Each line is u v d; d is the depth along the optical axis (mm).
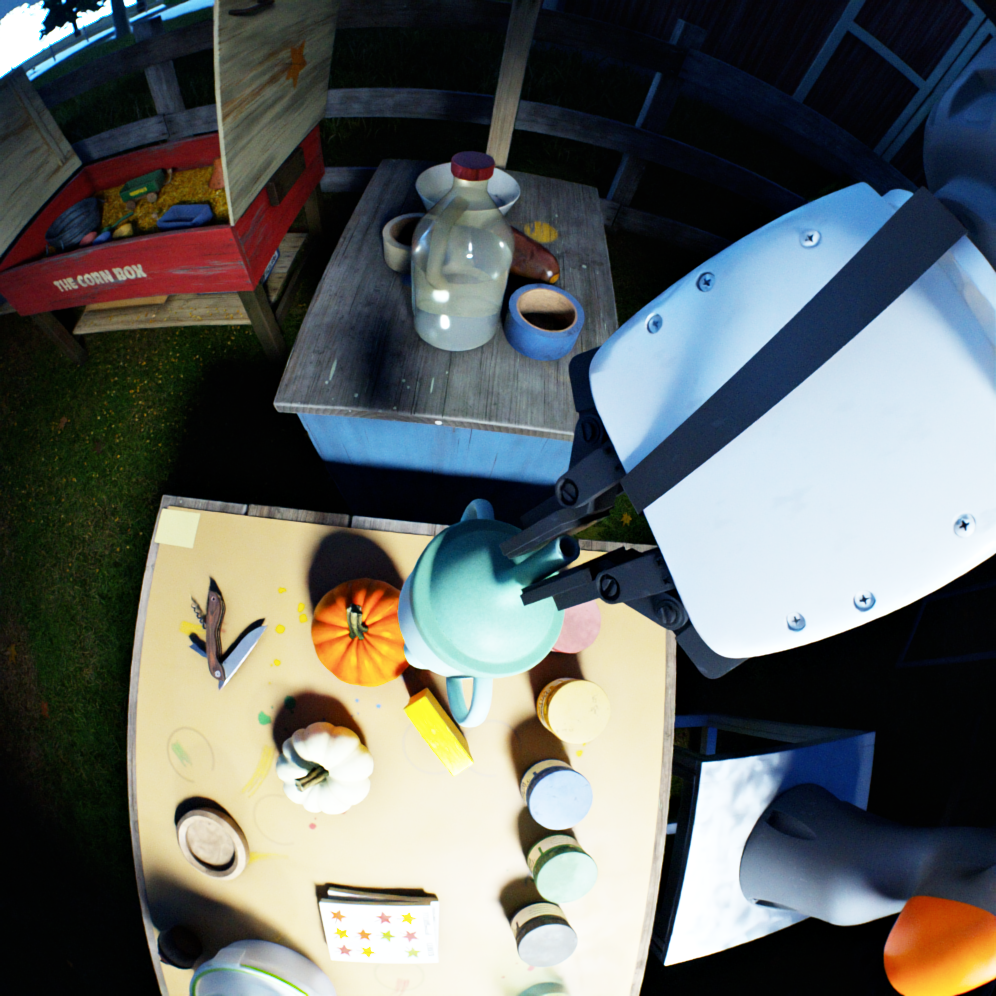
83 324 1154
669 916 460
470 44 2843
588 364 138
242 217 838
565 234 672
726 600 100
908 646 1449
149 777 378
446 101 1251
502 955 379
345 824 417
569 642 468
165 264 865
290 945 336
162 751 395
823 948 931
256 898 354
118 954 571
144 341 1336
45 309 880
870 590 71
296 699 458
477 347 557
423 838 427
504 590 194
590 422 140
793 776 538
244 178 729
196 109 1055
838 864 344
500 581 195
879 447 64
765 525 88
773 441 82
